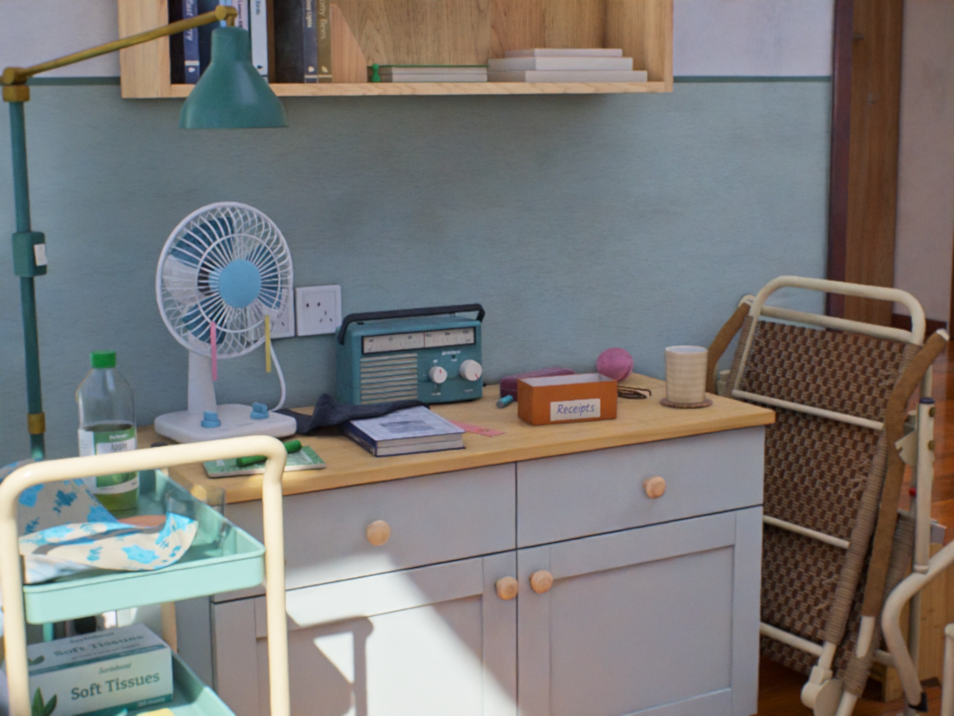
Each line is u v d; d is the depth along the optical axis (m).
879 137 7.062
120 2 2.306
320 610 2.159
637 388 2.642
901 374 2.590
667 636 2.495
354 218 2.581
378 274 2.620
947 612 2.857
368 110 2.564
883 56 6.999
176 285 2.320
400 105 2.592
